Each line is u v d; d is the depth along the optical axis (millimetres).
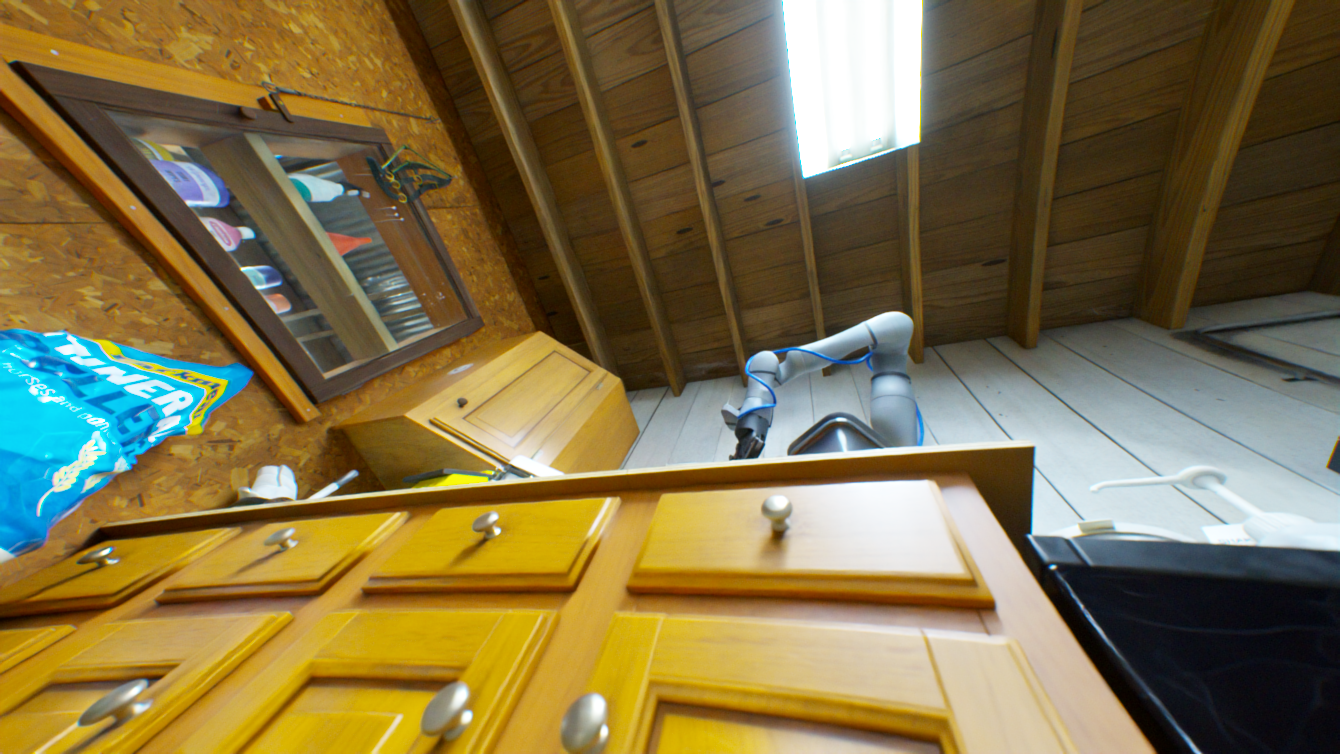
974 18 1529
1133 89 1536
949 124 1660
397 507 724
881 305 2008
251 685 436
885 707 270
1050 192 1545
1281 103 1505
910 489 421
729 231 2010
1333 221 1605
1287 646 288
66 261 982
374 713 370
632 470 577
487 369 1544
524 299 2293
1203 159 1476
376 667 412
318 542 650
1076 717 264
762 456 1590
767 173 1865
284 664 447
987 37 1542
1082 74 1540
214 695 468
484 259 2056
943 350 1974
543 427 1433
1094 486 657
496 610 433
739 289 2127
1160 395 1363
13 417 727
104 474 799
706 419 1976
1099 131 1593
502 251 2186
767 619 345
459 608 469
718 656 322
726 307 1997
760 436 921
